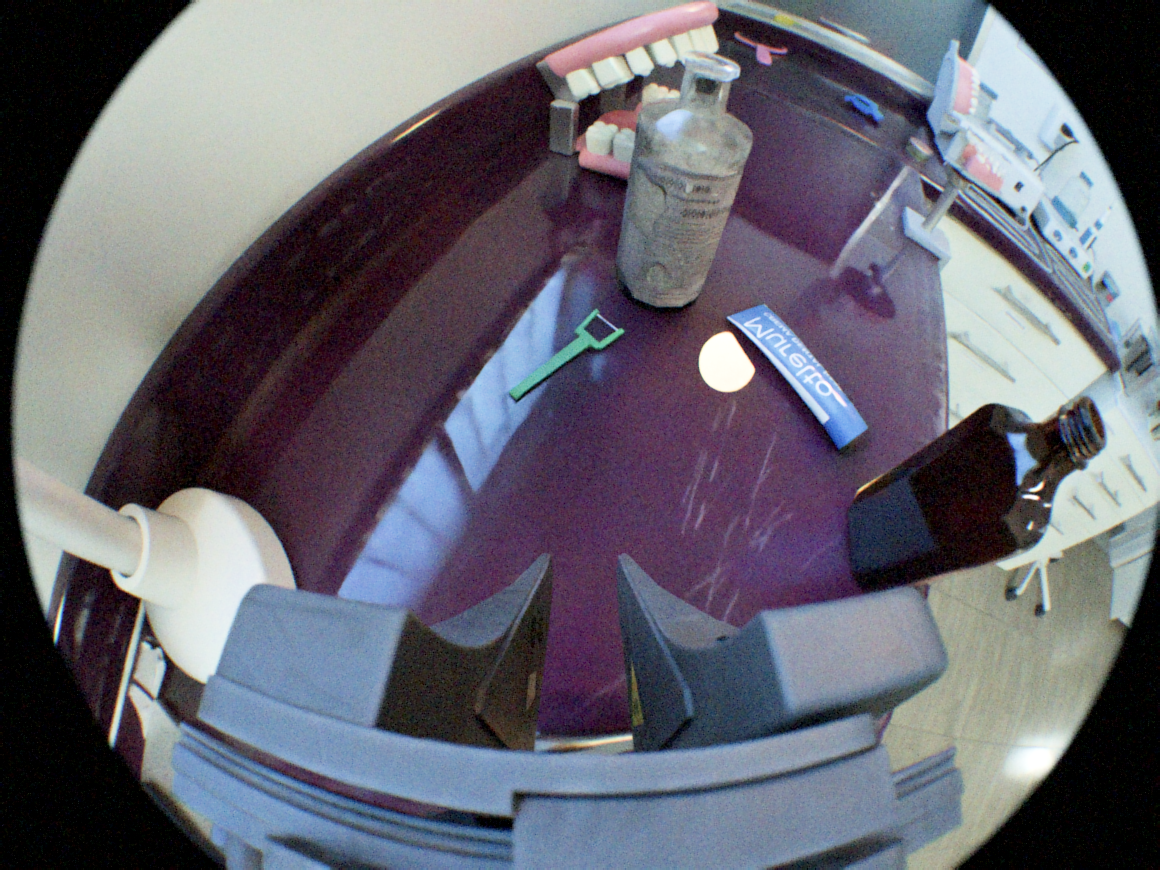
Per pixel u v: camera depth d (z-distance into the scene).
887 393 0.258
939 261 0.347
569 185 0.325
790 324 0.275
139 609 0.154
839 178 0.379
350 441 0.222
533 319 0.262
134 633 0.145
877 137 0.466
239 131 0.154
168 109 0.100
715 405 0.244
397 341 0.251
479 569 0.199
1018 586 1.040
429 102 0.282
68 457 0.115
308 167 0.219
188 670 0.129
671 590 0.200
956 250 0.511
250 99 0.146
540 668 0.114
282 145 0.189
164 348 0.162
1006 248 0.424
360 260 0.275
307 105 0.187
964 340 0.592
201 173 0.146
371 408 0.231
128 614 0.148
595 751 0.151
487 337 0.255
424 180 0.291
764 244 0.310
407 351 0.248
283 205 0.218
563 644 0.186
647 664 0.084
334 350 0.246
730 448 0.234
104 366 0.132
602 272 0.283
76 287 0.096
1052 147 0.405
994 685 0.879
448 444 0.225
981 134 0.399
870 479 0.230
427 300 0.266
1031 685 0.847
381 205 0.265
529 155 0.344
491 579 0.197
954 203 0.438
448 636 0.065
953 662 0.939
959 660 0.940
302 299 0.240
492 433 0.229
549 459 0.225
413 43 0.224
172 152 0.120
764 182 0.352
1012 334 0.538
